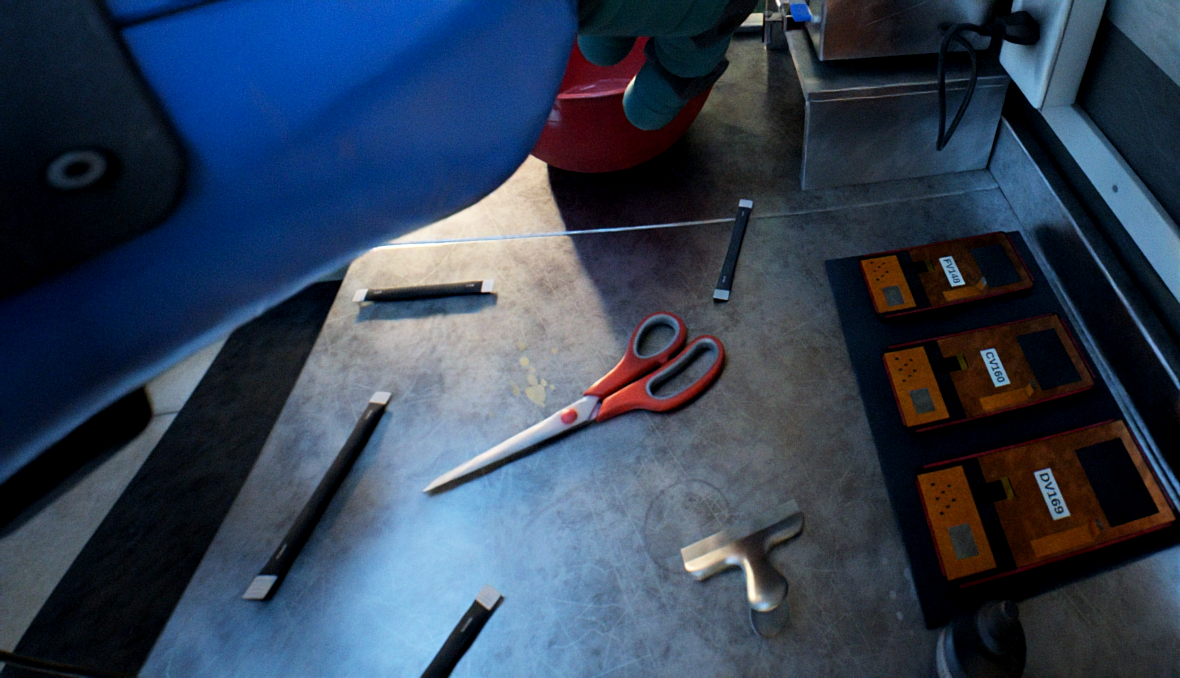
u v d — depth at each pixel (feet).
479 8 0.217
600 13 0.291
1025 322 1.625
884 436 1.395
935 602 1.113
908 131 2.068
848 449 1.381
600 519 1.204
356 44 0.184
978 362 1.517
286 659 0.989
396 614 1.043
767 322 1.661
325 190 0.175
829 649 1.055
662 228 1.904
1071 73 1.767
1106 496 1.244
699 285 1.742
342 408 1.324
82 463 0.170
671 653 1.033
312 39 0.178
